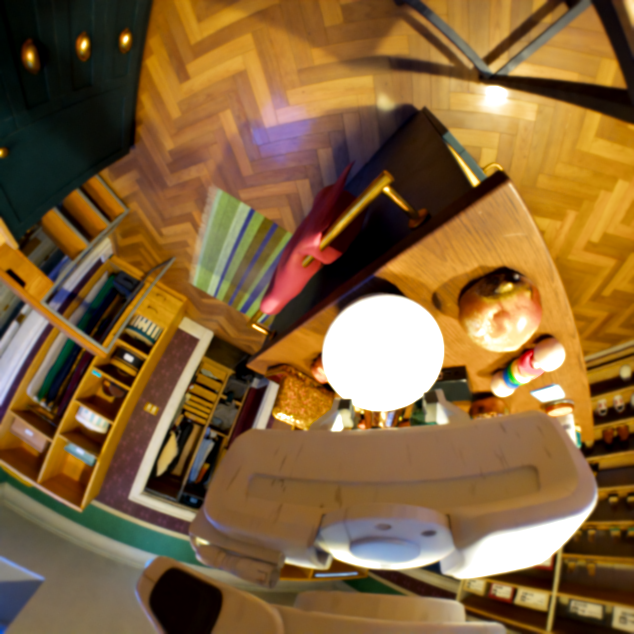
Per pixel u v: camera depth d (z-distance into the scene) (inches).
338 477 4.13
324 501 3.76
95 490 57.04
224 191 46.73
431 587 59.73
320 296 18.18
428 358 9.89
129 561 54.41
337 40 19.61
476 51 15.45
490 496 2.84
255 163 39.87
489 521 2.15
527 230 6.45
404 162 17.32
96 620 22.98
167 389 93.81
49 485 43.43
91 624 21.09
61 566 31.88
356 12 15.69
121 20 12.53
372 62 21.39
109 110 24.25
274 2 15.57
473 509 2.65
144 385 86.84
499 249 7.56
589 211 24.37
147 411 86.03
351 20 16.78
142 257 75.70
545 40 8.97
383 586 74.61
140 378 74.68
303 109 29.74
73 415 58.76
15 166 14.76
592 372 47.77
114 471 69.68
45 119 14.65
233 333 107.01
